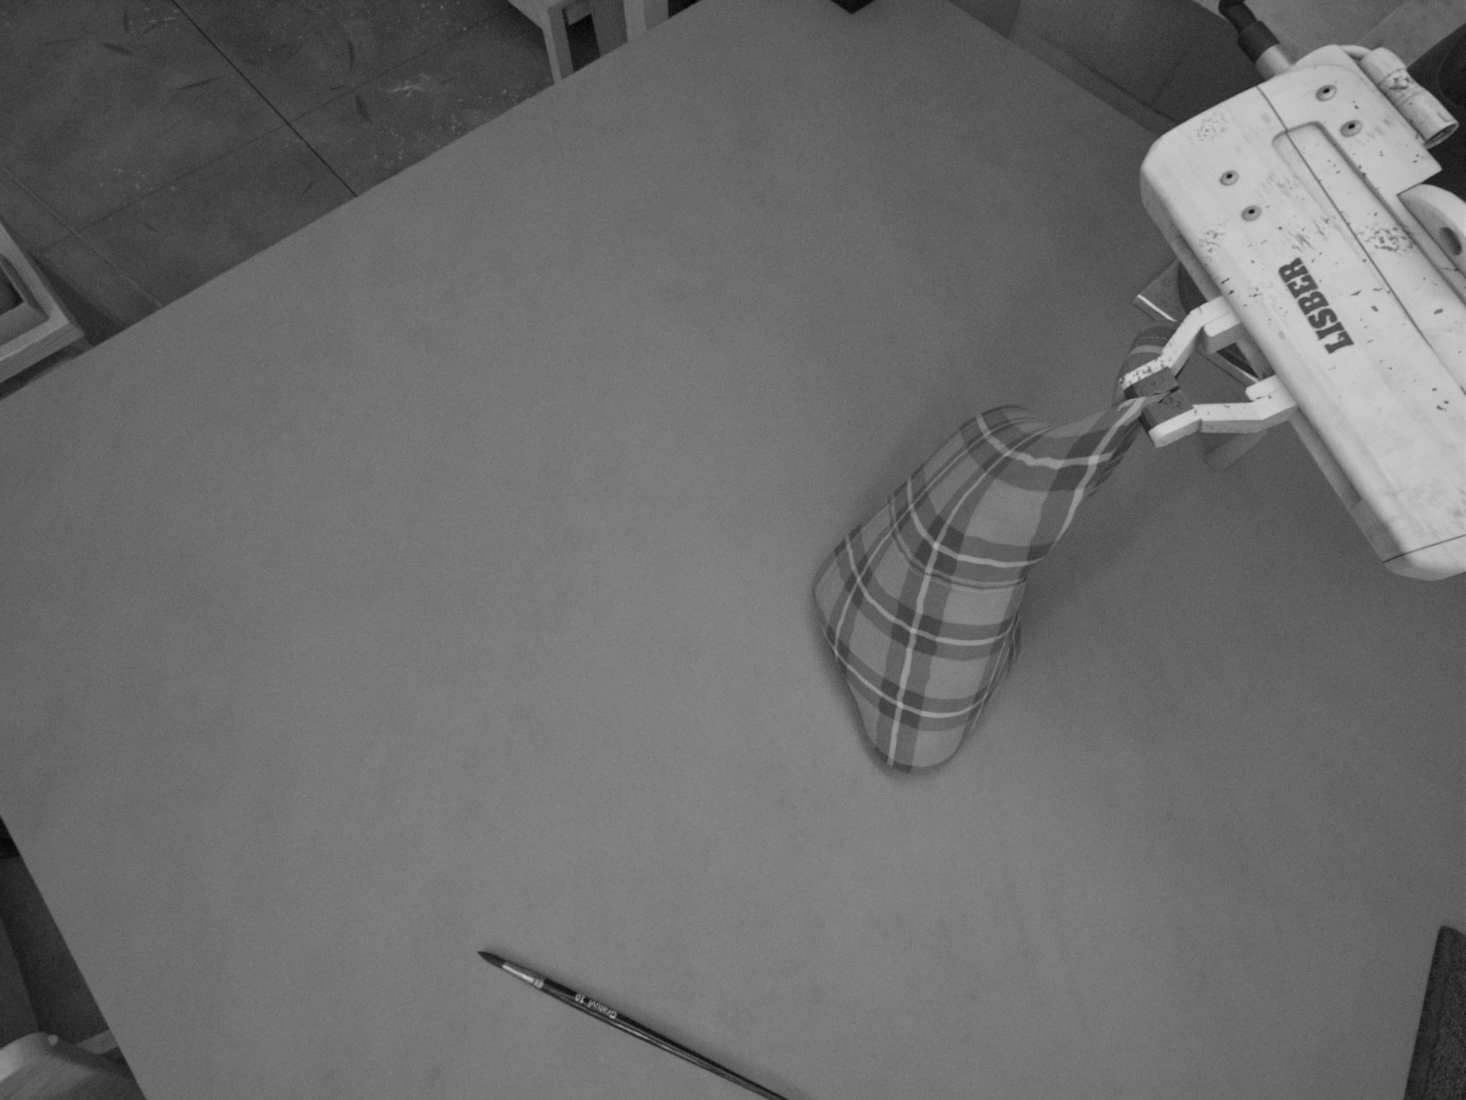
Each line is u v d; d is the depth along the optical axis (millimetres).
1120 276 747
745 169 794
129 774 544
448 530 625
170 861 523
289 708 565
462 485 641
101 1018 831
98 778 543
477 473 646
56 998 838
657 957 506
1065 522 362
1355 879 534
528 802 543
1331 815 551
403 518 628
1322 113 279
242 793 541
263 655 580
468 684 575
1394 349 257
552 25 1888
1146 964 511
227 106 2017
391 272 730
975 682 476
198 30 2133
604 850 531
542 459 653
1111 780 557
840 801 548
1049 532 371
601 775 551
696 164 795
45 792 538
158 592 598
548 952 506
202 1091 472
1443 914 527
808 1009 496
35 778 542
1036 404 686
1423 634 607
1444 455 246
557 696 573
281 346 693
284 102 2027
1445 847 544
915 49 875
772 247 752
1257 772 562
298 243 741
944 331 716
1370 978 510
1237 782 559
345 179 1922
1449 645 604
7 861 891
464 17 2180
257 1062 478
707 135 812
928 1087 481
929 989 502
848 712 573
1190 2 1342
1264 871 535
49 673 572
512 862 527
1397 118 268
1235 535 638
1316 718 579
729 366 695
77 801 536
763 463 656
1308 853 540
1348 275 267
